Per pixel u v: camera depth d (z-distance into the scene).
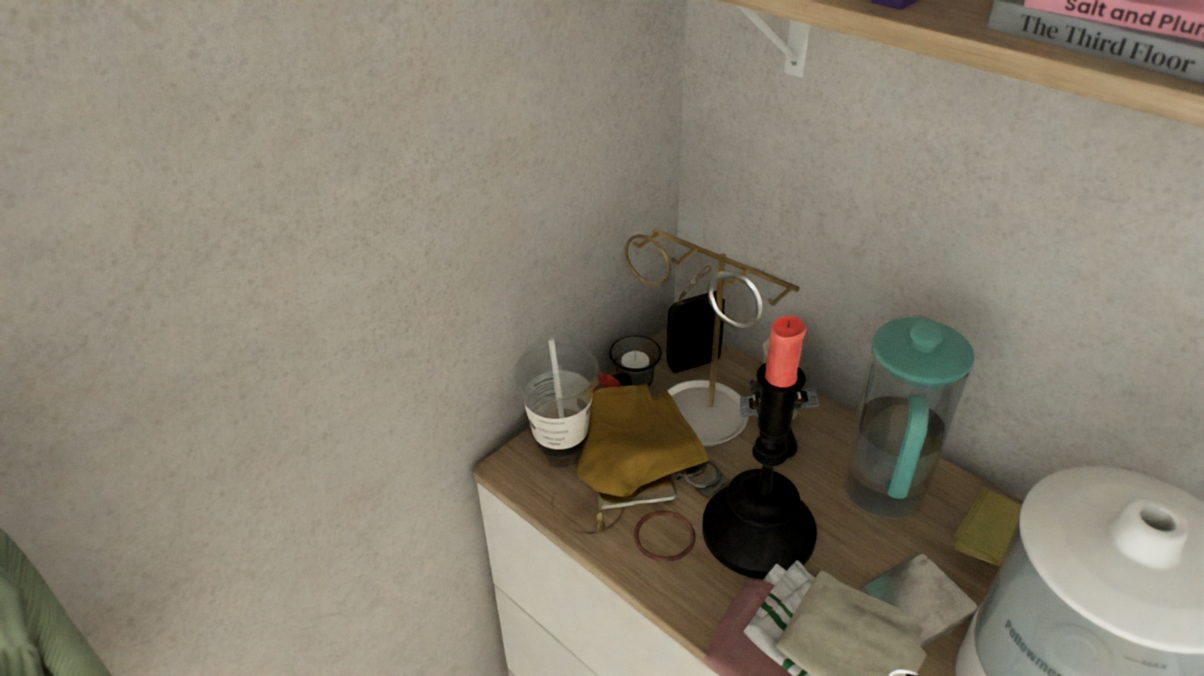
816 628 0.890
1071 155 0.825
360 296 0.875
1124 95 0.587
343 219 0.820
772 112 1.044
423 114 0.836
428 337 0.974
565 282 1.117
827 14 0.712
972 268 0.955
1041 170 0.852
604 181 1.087
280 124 0.731
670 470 1.058
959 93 0.873
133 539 0.800
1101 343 0.893
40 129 0.601
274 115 0.724
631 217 1.164
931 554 0.979
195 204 0.706
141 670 0.874
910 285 1.023
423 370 0.991
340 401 0.917
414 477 1.061
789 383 0.843
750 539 0.963
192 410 0.788
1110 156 0.801
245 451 0.852
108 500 0.764
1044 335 0.933
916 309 1.033
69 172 0.626
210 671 0.946
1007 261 0.922
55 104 0.601
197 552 0.862
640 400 1.154
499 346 1.074
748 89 1.053
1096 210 0.833
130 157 0.653
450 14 0.810
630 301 1.251
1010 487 1.061
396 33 0.776
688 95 1.124
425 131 0.847
